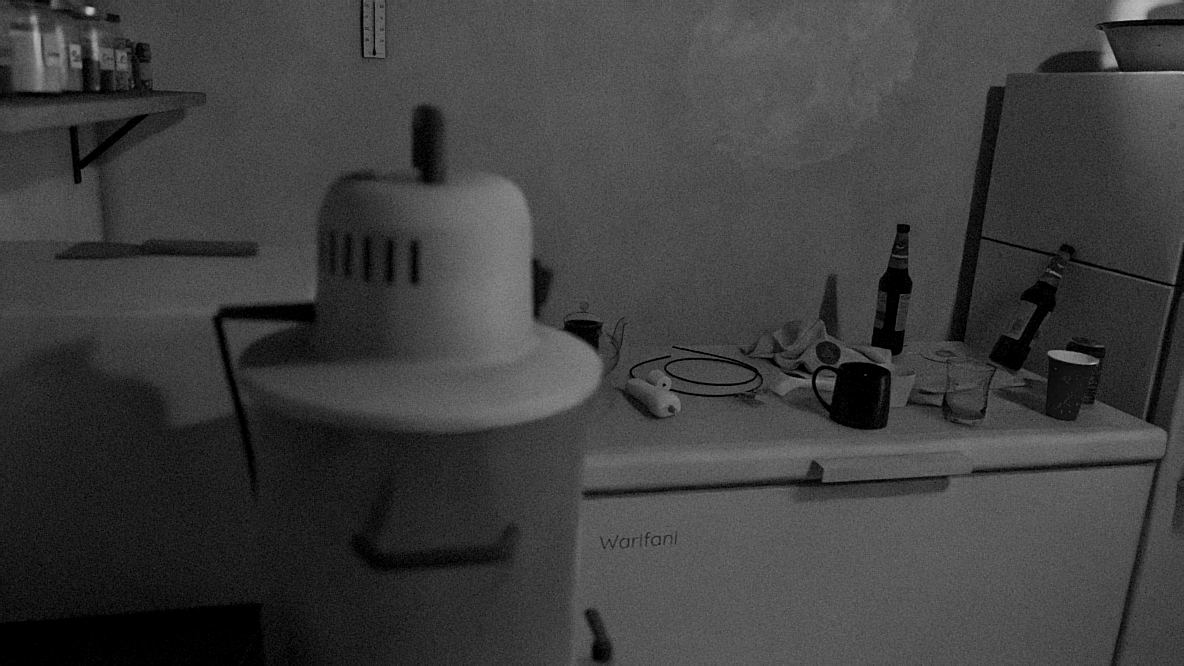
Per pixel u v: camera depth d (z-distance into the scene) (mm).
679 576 1384
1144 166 1667
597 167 1911
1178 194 1598
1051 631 1603
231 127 1720
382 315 554
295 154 1759
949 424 1515
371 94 1765
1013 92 1999
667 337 2051
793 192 2035
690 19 1879
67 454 771
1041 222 1921
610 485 1312
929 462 1398
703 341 2075
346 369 558
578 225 1933
